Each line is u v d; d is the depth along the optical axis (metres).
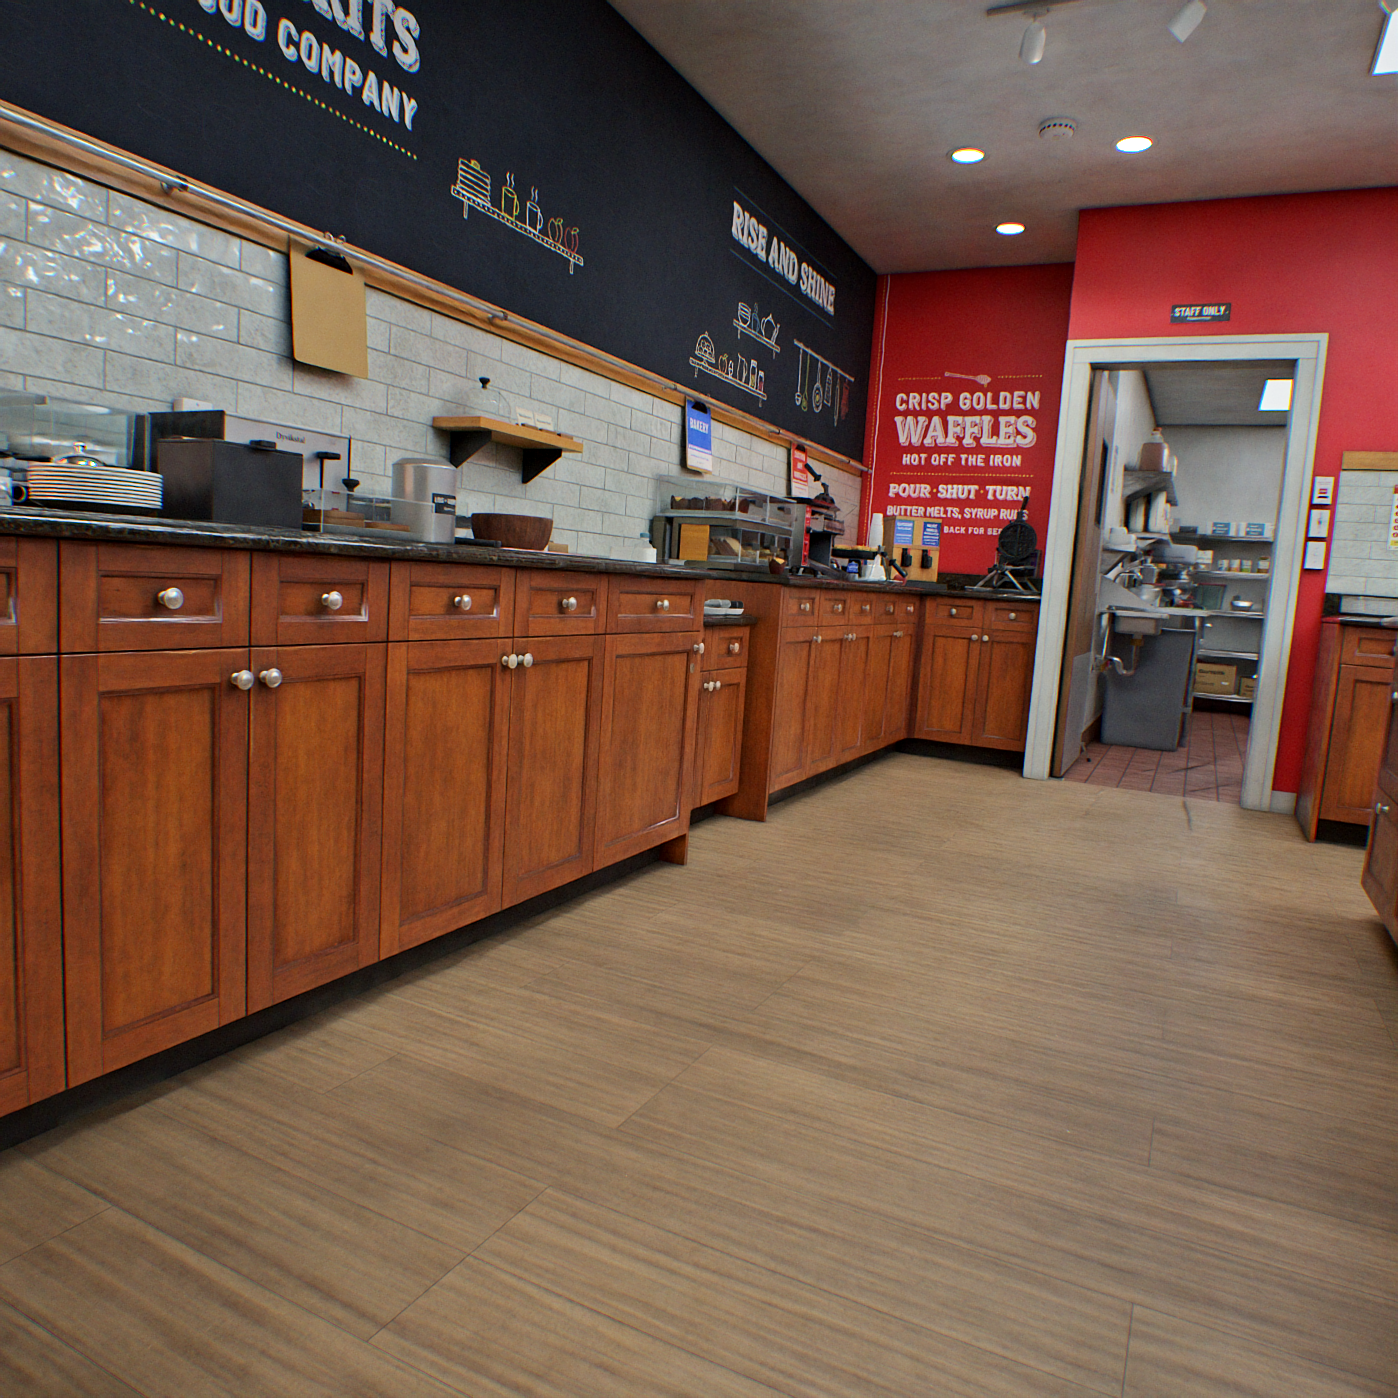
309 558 1.676
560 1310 1.186
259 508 1.586
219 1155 1.442
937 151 4.231
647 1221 1.367
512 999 2.052
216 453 1.505
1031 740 5.010
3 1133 1.401
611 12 3.292
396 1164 1.456
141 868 1.468
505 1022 1.945
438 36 2.618
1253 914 2.966
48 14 1.758
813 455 5.316
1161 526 7.024
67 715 1.336
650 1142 1.563
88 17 1.821
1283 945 2.697
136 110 1.928
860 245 5.482
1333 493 4.367
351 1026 1.880
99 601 1.361
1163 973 2.436
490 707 2.166
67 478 1.348
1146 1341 1.189
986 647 5.248
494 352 2.963
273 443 1.827
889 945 2.516
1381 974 2.512
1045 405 5.610
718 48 3.519
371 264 2.429
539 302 3.137
